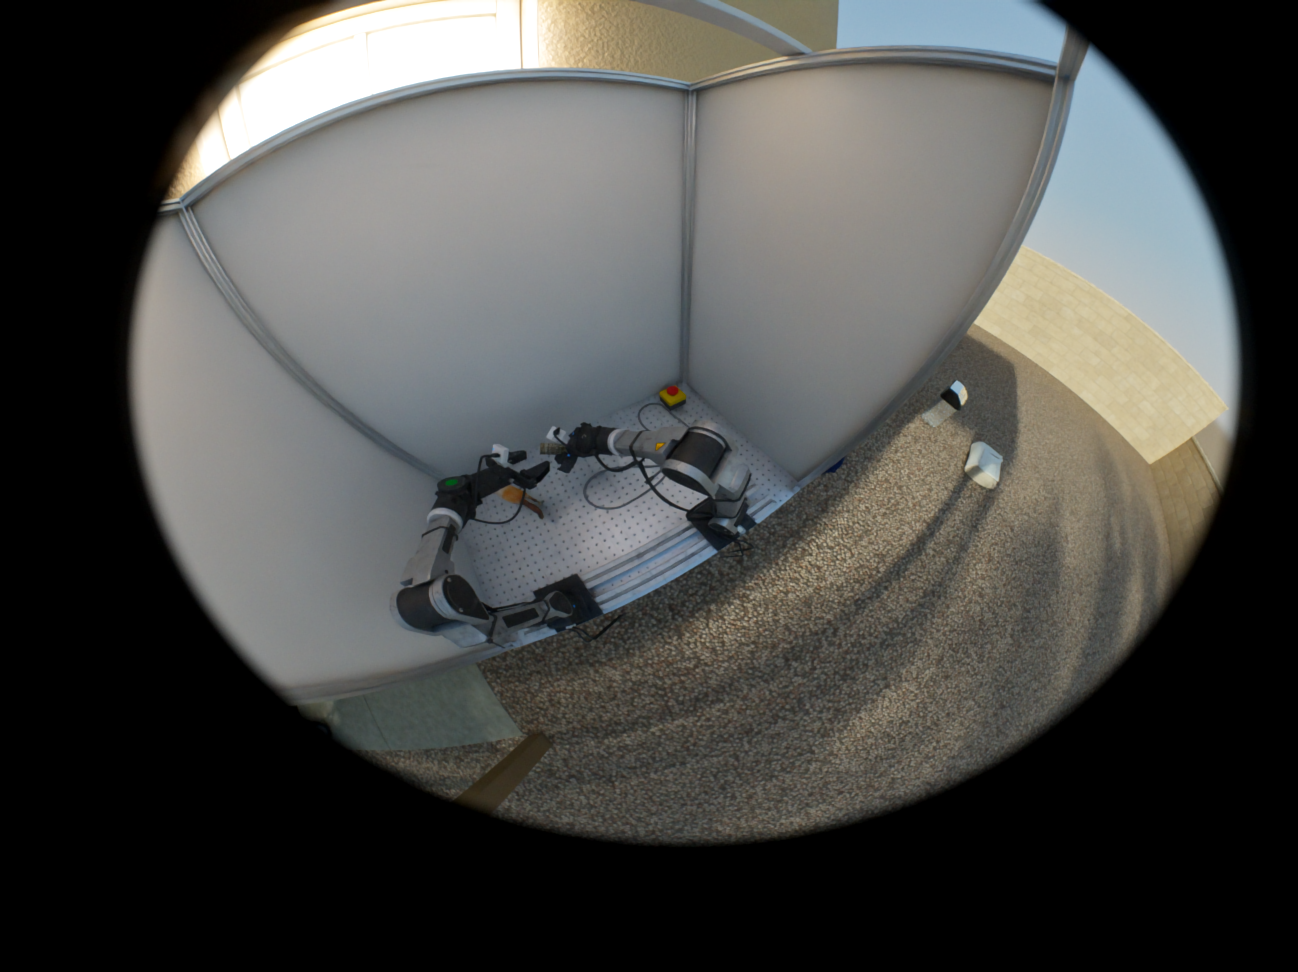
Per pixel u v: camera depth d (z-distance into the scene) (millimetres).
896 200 232
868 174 238
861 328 375
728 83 269
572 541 567
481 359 504
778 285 474
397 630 136
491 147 255
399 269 291
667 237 577
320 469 207
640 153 396
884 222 262
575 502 656
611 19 165
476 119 206
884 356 361
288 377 193
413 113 140
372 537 240
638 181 441
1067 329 1758
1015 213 126
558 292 521
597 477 723
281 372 178
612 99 285
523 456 565
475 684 373
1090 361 1491
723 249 538
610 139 347
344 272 222
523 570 483
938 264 234
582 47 202
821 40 301
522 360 573
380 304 298
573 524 605
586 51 213
